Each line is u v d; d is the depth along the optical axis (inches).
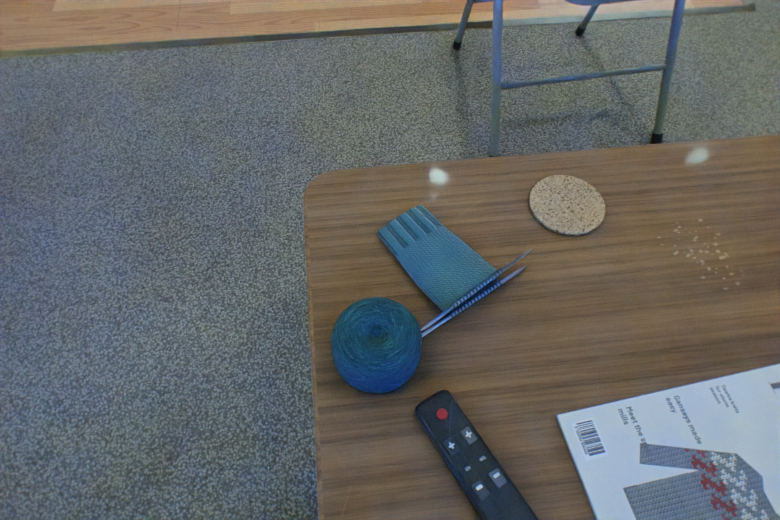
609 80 60.31
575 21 65.70
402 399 23.75
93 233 48.63
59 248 47.74
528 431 23.10
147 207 50.23
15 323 43.92
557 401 23.80
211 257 47.47
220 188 51.52
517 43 63.48
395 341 22.51
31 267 46.69
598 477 21.97
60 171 52.35
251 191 51.39
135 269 46.73
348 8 66.57
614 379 24.36
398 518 21.26
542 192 29.64
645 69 50.91
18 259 47.10
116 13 65.41
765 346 25.30
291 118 56.53
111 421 39.92
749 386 24.07
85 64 60.51
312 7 66.57
